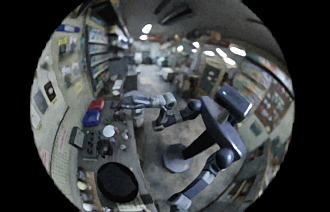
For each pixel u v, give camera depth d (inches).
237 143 9.31
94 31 12.69
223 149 10.37
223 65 219.87
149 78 147.86
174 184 30.76
